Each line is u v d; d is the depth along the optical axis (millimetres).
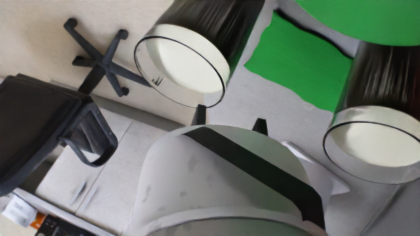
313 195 118
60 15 2172
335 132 262
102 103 2778
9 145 1587
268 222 107
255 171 127
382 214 570
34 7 2217
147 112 2702
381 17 194
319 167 531
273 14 351
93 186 2335
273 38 374
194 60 265
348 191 551
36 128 1652
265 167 129
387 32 200
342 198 589
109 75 2292
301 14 343
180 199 126
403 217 551
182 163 139
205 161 138
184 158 141
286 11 347
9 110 1747
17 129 1663
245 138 150
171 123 2635
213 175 133
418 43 197
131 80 2437
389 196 502
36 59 2780
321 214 119
